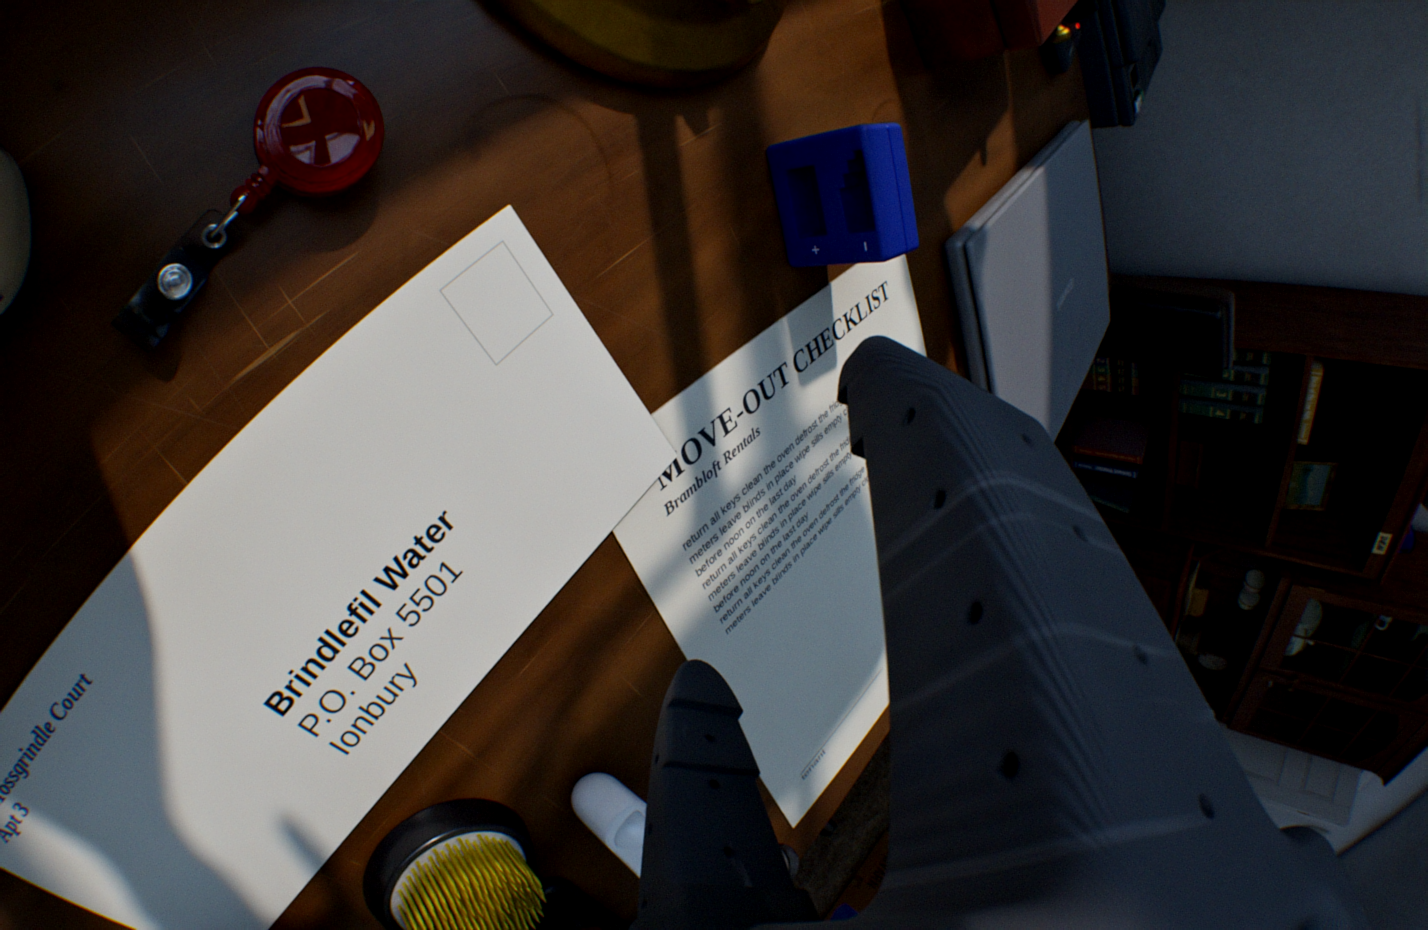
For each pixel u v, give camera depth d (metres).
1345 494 1.377
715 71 0.194
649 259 0.203
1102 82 0.567
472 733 0.182
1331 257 1.082
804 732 0.318
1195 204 1.272
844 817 2.044
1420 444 0.917
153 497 0.112
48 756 0.092
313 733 0.143
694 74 0.188
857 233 0.218
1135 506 1.778
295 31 0.114
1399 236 0.921
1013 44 0.262
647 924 0.055
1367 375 1.148
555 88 0.167
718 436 0.237
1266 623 1.562
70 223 0.089
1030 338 0.403
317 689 0.143
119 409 0.104
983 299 0.338
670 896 0.056
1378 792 1.889
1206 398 1.362
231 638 0.126
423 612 0.164
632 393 0.204
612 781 0.206
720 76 0.200
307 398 0.134
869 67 0.270
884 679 0.373
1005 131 0.390
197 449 0.118
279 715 0.136
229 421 0.123
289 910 0.139
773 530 0.269
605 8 0.156
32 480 0.091
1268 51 0.909
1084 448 1.732
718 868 0.063
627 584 0.218
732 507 0.248
